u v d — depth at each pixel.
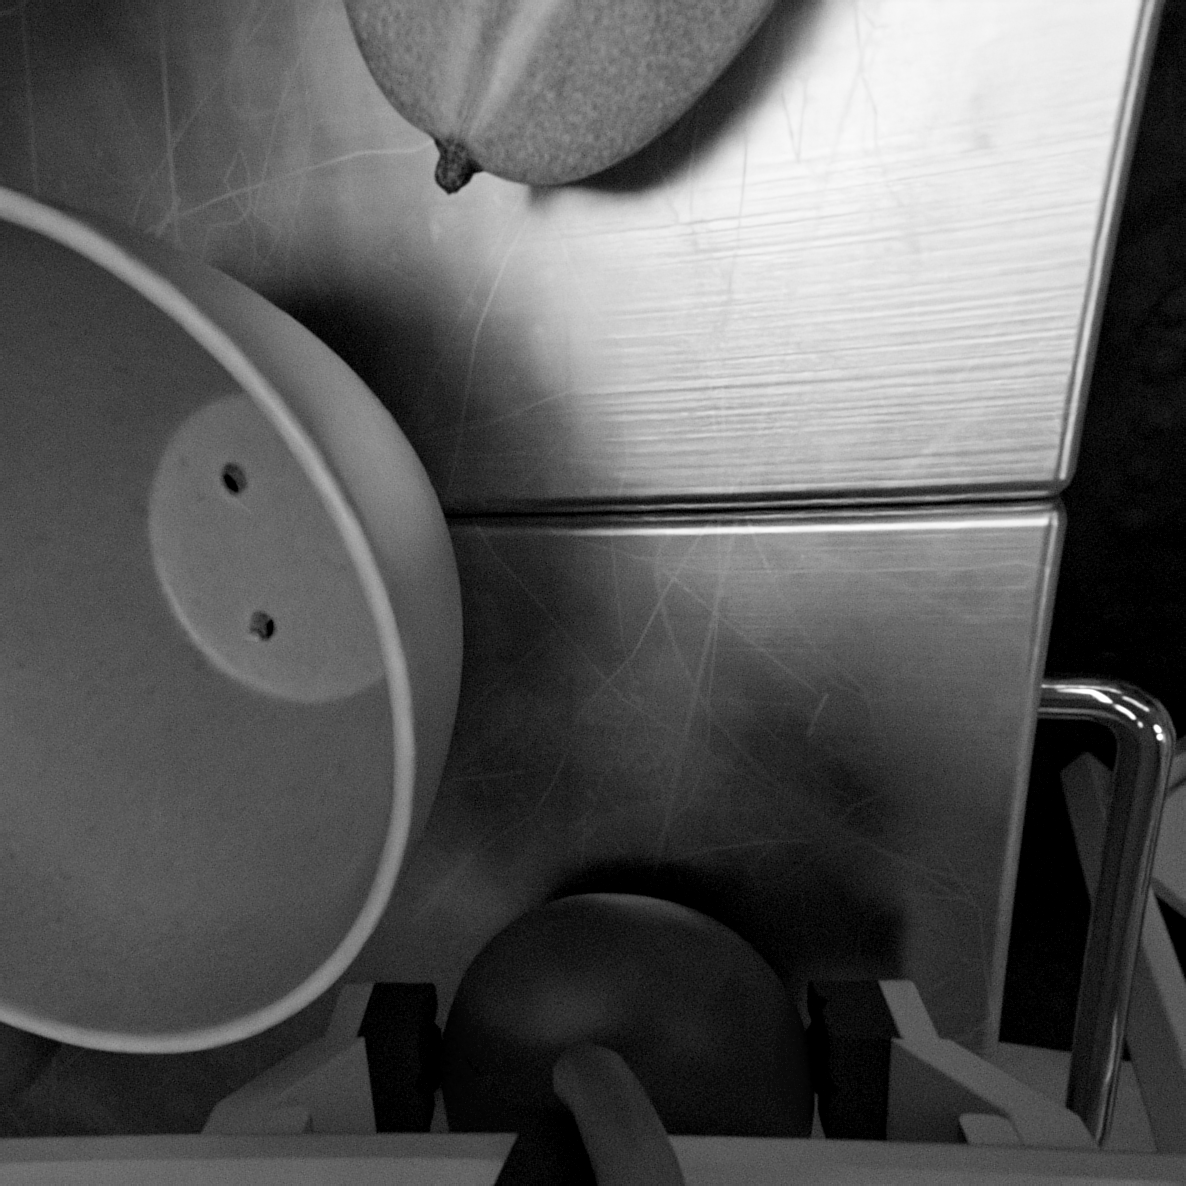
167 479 0.191
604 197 0.157
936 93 0.142
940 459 0.156
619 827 0.195
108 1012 0.157
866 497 0.161
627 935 0.167
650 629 0.179
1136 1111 1.100
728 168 0.151
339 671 0.195
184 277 0.112
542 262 0.163
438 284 0.169
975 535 0.159
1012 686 0.165
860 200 0.148
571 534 0.177
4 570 0.182
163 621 0.200
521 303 0.166
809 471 0.162
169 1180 0.133
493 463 0.176
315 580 0.190
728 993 0.163
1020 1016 1.095
